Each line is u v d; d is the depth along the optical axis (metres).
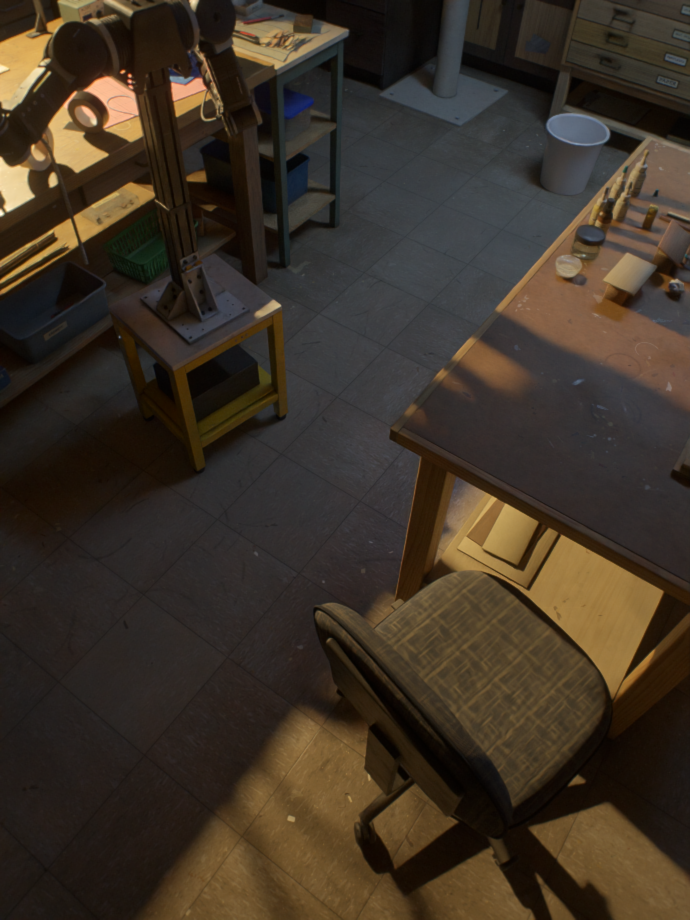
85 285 2.289
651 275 1.635
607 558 1.201
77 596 1.920
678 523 1.216
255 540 2.045
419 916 1.490
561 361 1.450
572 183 3.141
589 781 1.668
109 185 1.901
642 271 1.562
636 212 1.792
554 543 1.853
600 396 1.393
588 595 1.763
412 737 0.910
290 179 2.707
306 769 1.667
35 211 1.707
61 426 2.281
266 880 1.523
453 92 3.699
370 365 2.492
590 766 1.689
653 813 1.627
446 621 1.404
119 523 2.065
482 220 3.052
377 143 3.420
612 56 3.138
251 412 2.174
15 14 3.292
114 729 1.708
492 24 3.697
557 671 1.347
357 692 1.011
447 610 1.418
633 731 1.743
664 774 1.681
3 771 1.639
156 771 1.653
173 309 1.879
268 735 1.713
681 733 1.742
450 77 3.623
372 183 3.202
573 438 1.325
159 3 1.334
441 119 3.575
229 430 2.151
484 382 1.406
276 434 2.288
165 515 2.087
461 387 1.396
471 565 1.806
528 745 1.261
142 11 1.315
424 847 1.573
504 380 1.411
